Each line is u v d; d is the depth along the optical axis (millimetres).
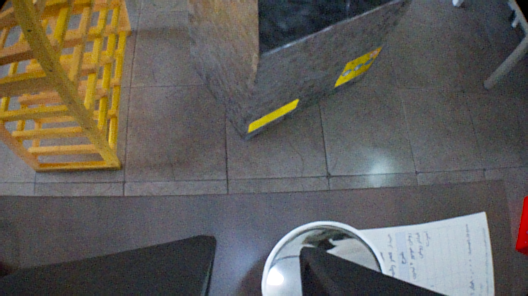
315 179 1108
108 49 972
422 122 1216
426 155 1177
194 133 1115
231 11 723
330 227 241
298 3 803
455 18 1418
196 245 83
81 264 56
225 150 1108
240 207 336
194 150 1097
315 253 90
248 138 1112
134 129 1098
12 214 307
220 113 1145
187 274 61
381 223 345
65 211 316
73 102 668
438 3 1434
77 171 1037
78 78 687
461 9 1449
